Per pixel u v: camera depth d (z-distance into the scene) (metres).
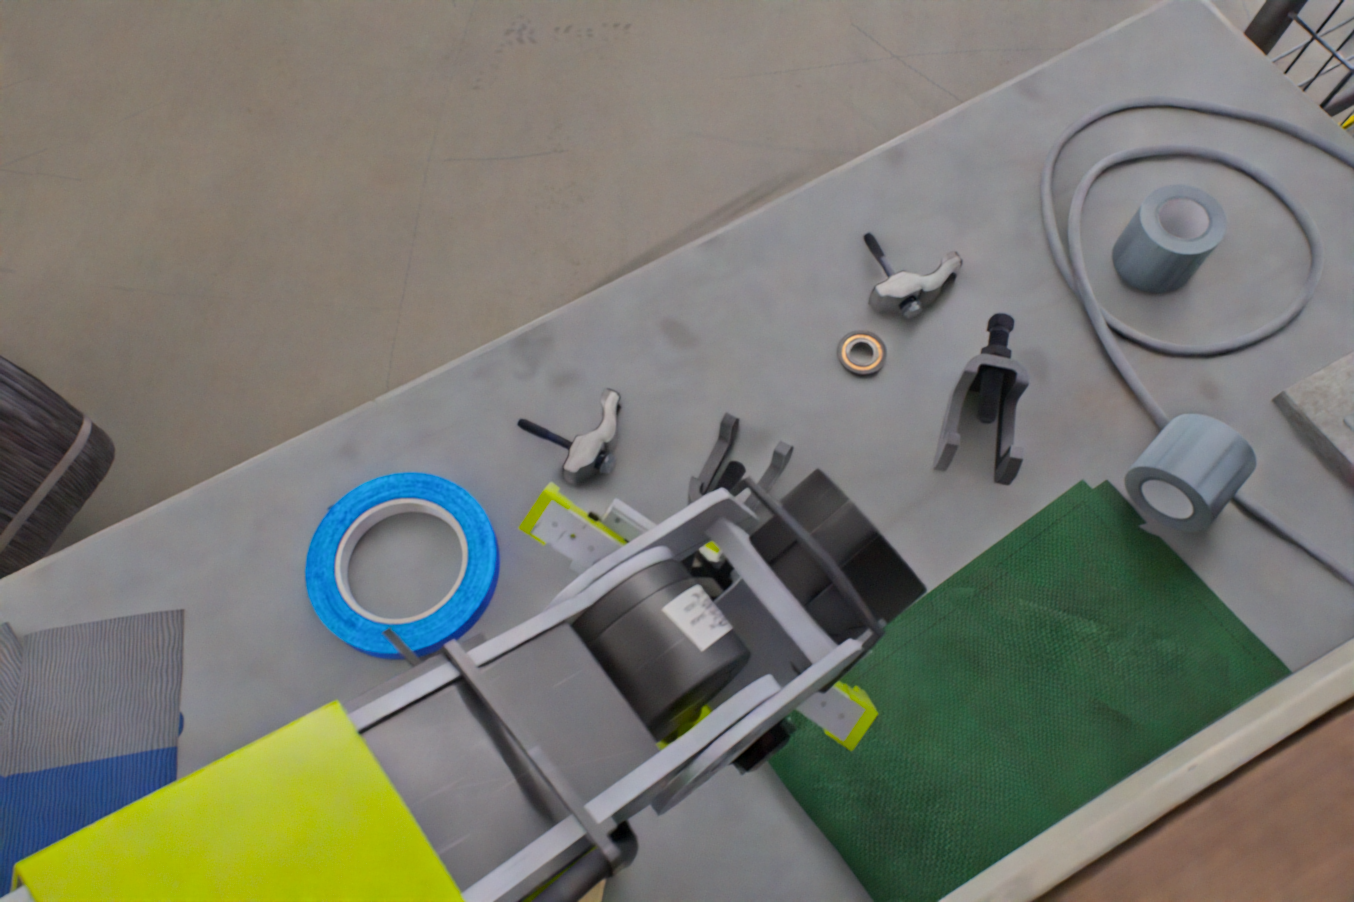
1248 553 0.719
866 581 0.398
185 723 0.680
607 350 0.778
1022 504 0.732
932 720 0.659
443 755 0.298
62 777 0.661
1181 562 0.716
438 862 0.277
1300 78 1.995
